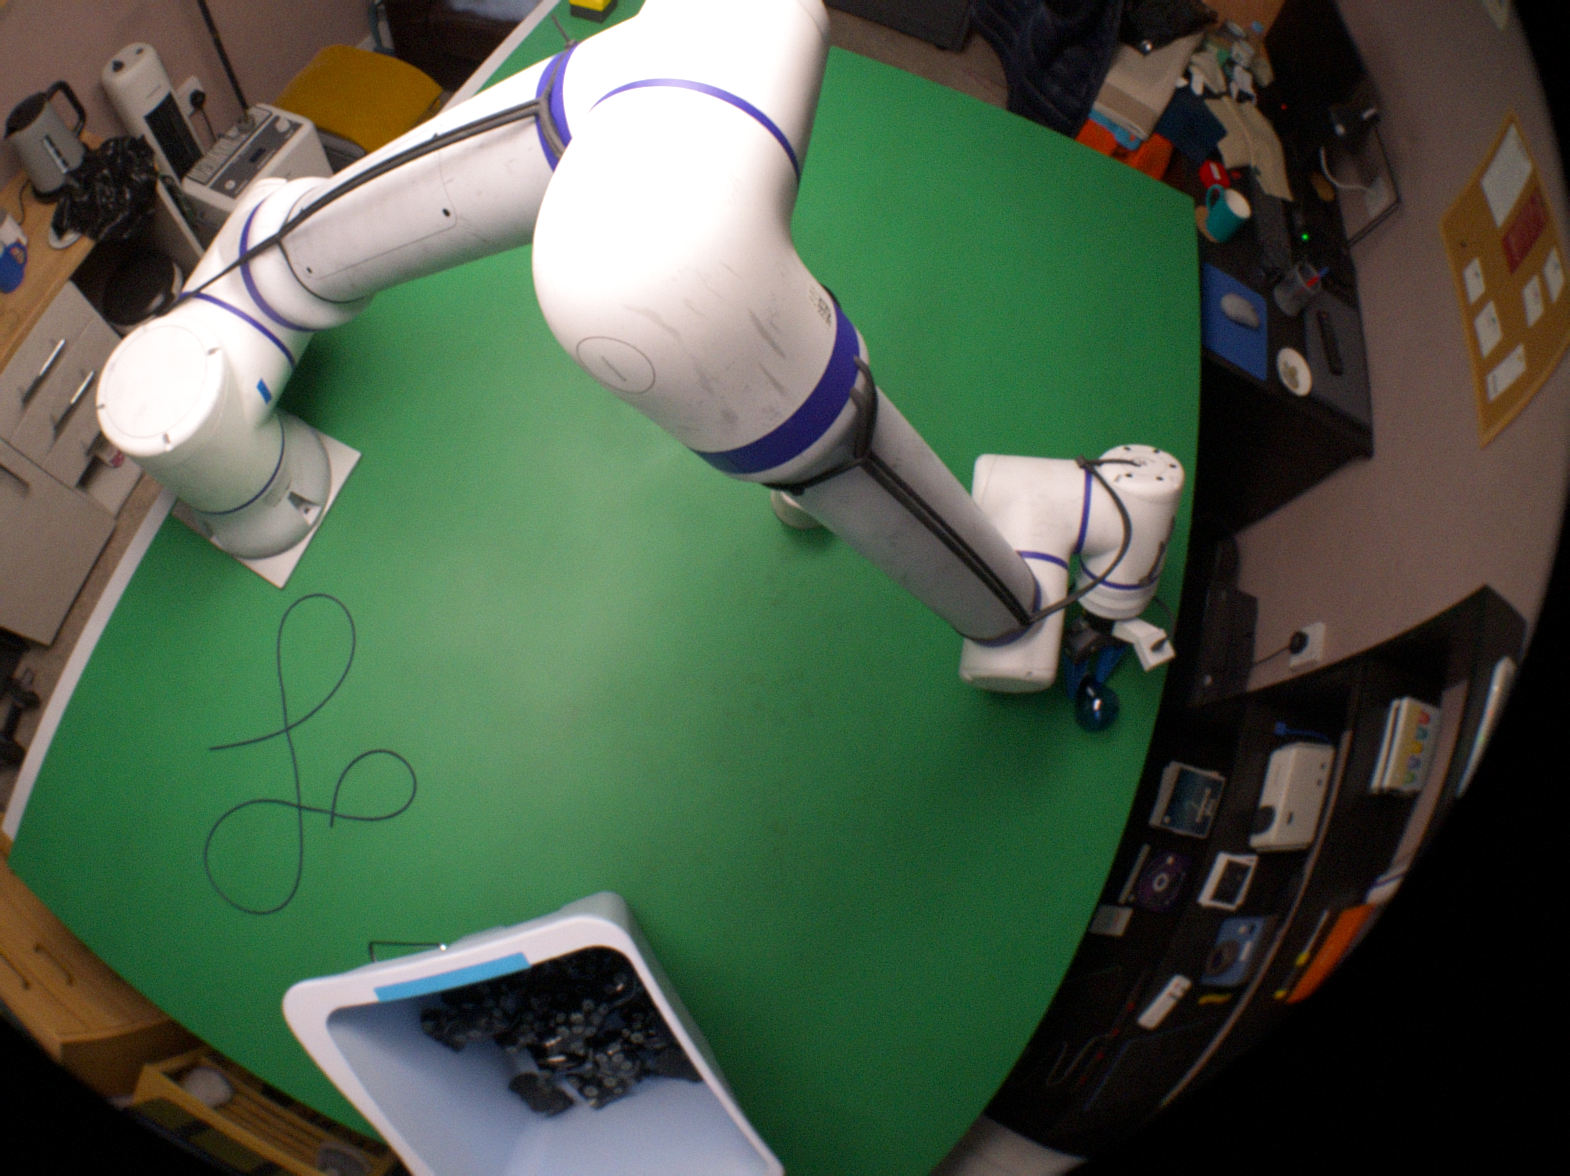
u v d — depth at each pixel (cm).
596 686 81.4
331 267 64.7
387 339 103.3
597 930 41.5
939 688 81.2
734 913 67.9
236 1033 53.1
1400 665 60.4
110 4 152.1
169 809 68.9
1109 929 94.6
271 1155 55.1
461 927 65.9
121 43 162.0
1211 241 137.6
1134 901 96.2
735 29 38.5
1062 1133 48.0
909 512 46.4
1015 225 117.0
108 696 75.2
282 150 173.8
